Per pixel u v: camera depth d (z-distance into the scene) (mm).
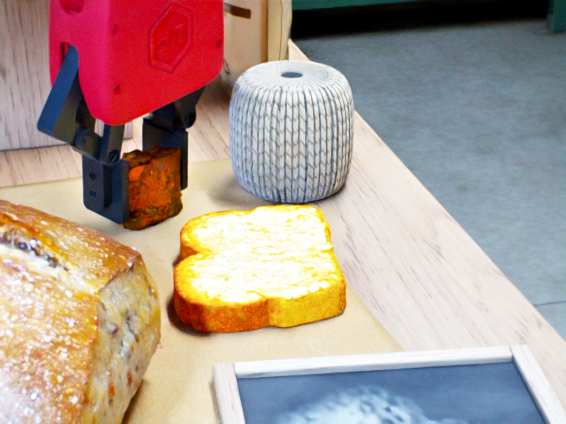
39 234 702
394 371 772
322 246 869
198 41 898
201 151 1044
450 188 3068
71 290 683
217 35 912
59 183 994
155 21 863
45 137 1046
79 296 683
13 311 658
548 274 2728
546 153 3234
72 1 857
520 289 2676
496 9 4149
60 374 649
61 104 861
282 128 940
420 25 4021
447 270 883
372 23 4036
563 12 3946
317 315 824
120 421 702
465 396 750
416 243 915
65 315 669
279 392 753
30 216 718
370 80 3639
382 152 1043
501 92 3567
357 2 3792
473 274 879
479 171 3146
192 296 817
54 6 856
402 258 897
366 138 1066
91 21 840
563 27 3963
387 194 980
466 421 730
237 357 792
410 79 3646
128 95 867
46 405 643
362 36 3938
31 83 1029
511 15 4101
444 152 3238
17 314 658
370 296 854
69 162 1026
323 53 3816
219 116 1103
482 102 3507
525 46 3868
